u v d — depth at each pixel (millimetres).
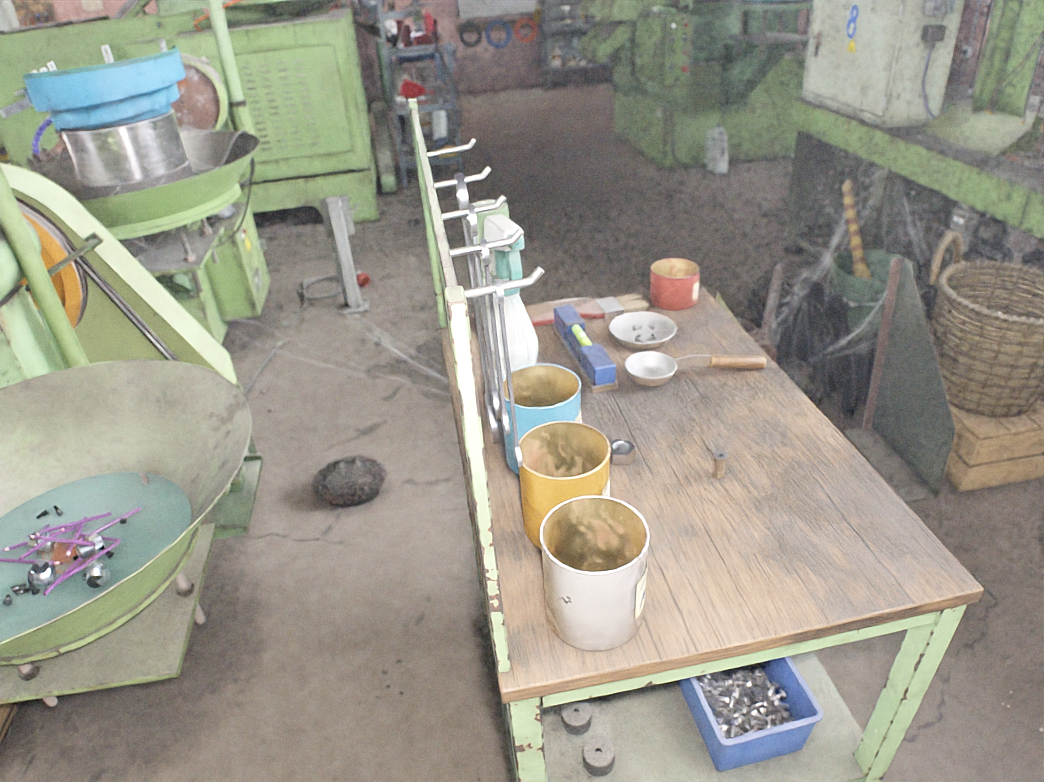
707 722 847
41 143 3762
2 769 1355
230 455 1018
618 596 572
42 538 991
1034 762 1237
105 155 1848
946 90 2975
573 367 1016
